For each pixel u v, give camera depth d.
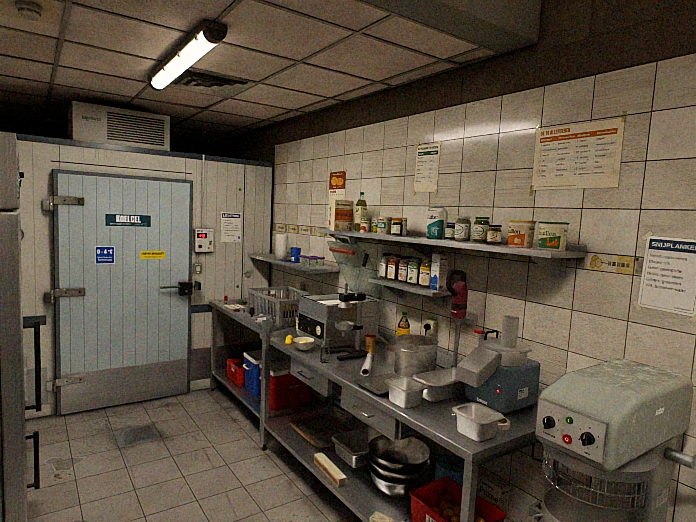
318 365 2.756
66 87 3.703
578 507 1.809
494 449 1.875
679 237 1.834
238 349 4.807
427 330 2.941
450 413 2.162
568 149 2.198
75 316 3.866
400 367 2.621
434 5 1.967
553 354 2.284
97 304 3.949
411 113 3.103
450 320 2.839
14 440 1.454
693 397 1.804
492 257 2.575
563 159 2.219
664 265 1.877
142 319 4.169
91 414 3.960
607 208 2.061
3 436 1.438
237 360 4.481
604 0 2.061
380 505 2.547
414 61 2.696
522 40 2.296
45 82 3.563
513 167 2.452
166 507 2.783
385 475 2.545
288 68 2.923
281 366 3.820
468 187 2.703
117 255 3.995
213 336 4.536
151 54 2.798
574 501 1.810
